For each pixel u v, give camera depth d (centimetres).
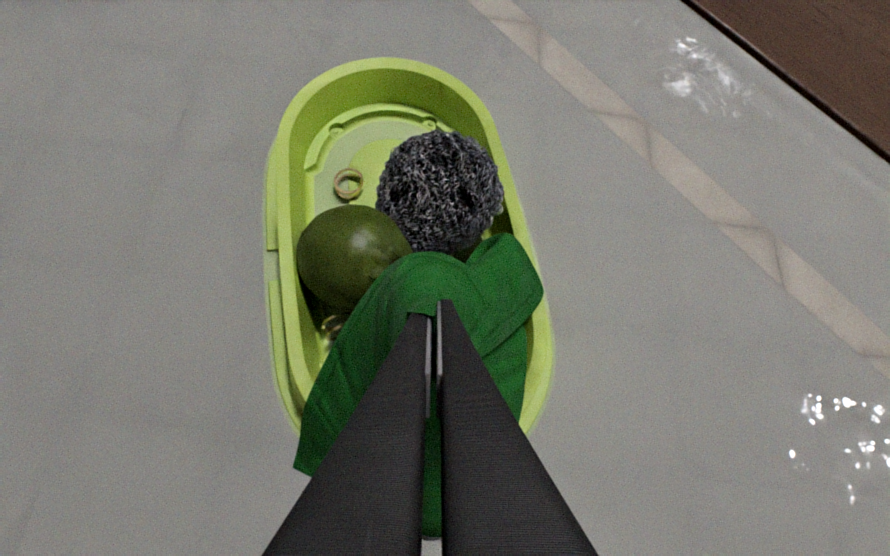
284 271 24.7
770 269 31.9
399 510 6.9
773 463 27.0
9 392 24.9
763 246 32.6
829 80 47.7
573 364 28.2
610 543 24.7
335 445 8.2
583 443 26.5
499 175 28.4
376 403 9.3
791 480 26.7
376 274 22.8
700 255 31.8
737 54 50.2
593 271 30.7
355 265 22.5
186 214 29.7
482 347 17.9
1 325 26.1
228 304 27.7
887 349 30.4
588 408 27.3
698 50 39.5
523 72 36.7
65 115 31.6
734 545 25.2
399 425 8.6
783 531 25.7
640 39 39.3
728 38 50.0
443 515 7.1
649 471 26.2
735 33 49.2
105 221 29.0
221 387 25.9
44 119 31.4
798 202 34.3
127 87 32.9
